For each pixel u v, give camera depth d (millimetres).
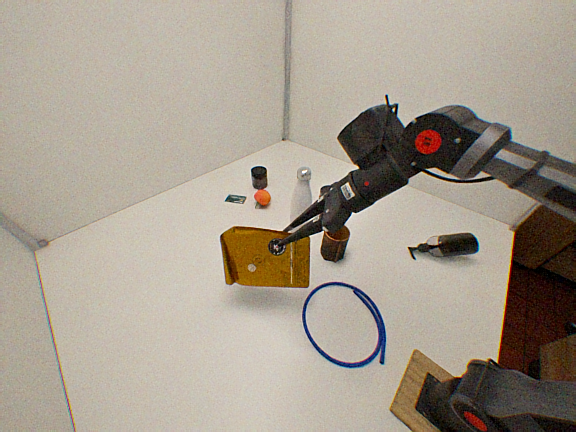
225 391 422
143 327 511
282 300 566
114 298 565
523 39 567
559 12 509
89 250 685
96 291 579
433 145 206
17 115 538
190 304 555
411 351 477
